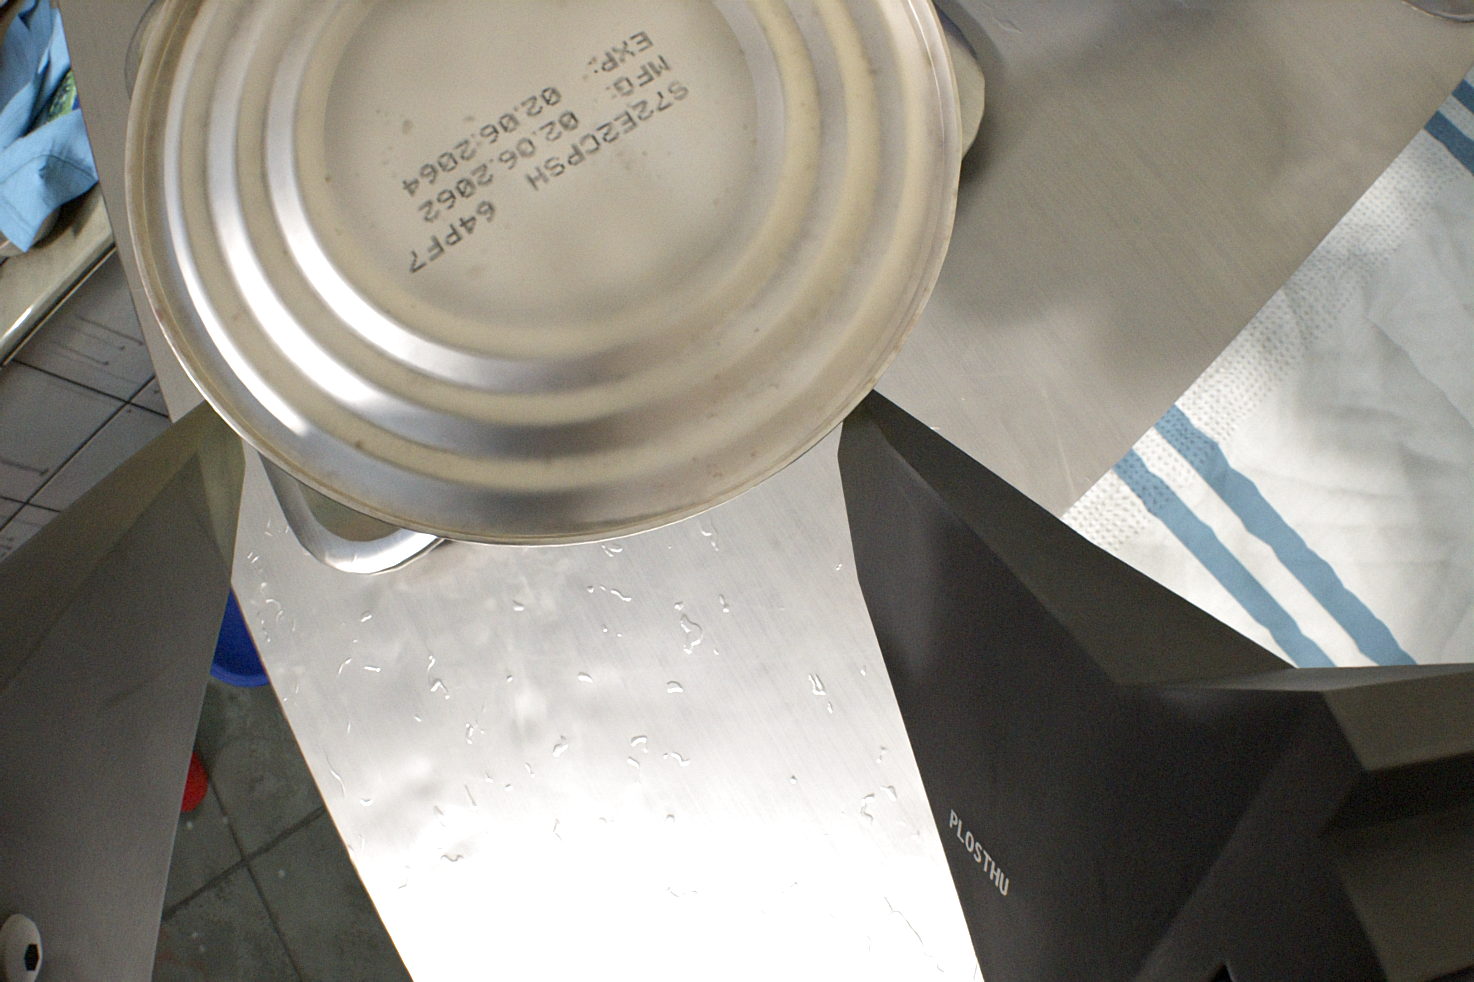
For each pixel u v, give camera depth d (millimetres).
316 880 1215
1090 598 91
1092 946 86
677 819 339
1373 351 305
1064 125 343
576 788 349
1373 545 297
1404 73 315
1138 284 329
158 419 1214
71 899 78
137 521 90
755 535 347
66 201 903
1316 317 311
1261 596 304
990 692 99
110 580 86
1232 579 307
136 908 90
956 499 104
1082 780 86
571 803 348
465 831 356
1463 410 295
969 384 338
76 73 484
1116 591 92
